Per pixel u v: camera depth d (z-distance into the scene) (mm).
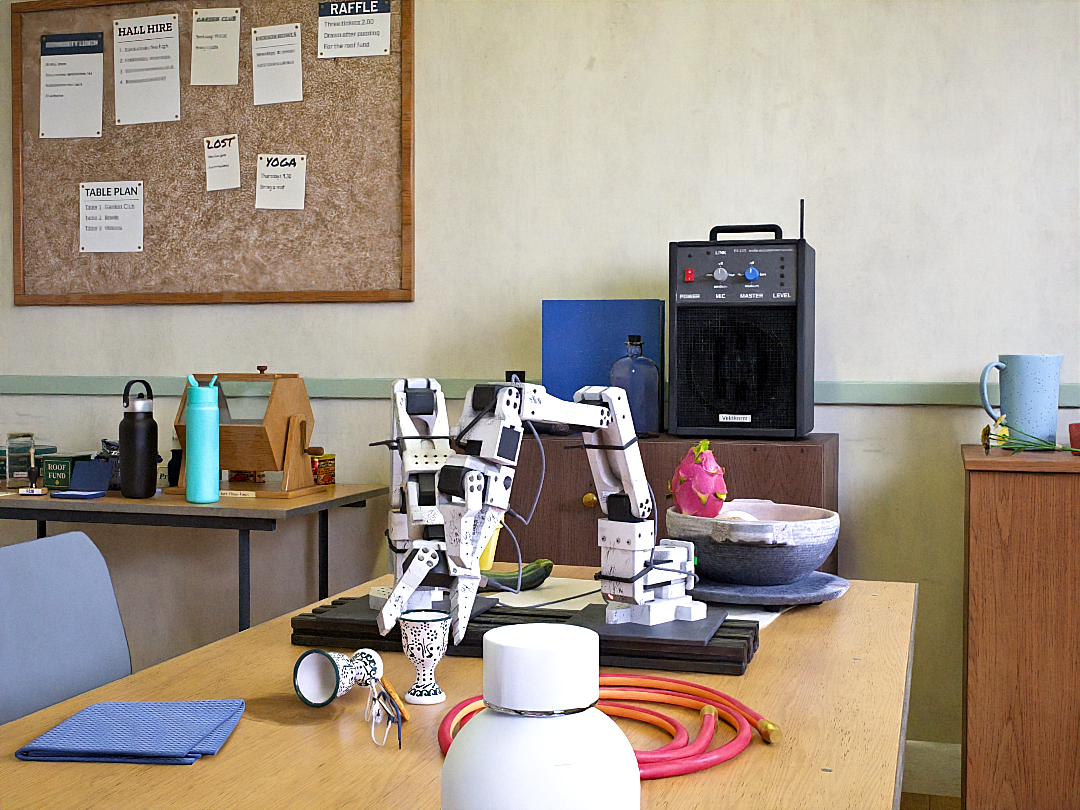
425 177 3461
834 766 1019
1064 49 2995
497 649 450
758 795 951
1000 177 3043
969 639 2627
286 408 3207
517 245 3392
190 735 1067
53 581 1930
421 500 1284
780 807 926
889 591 1784
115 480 3302
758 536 1564
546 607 1656
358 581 3552
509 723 449
